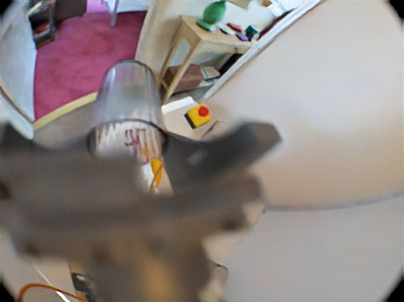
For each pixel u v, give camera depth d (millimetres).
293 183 466
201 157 75
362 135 221
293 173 451
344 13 106
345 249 189
